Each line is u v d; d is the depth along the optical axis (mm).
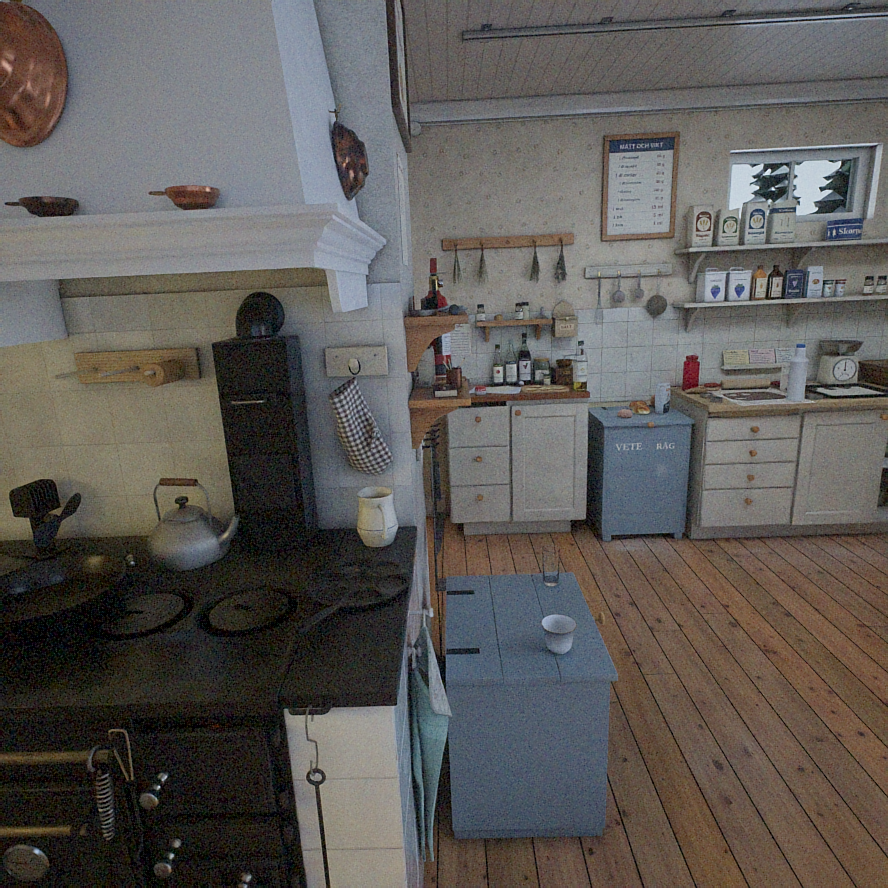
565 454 3384
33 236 863
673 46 2615
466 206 3426
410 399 1633
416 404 1612
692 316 3484
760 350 3596
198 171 891
